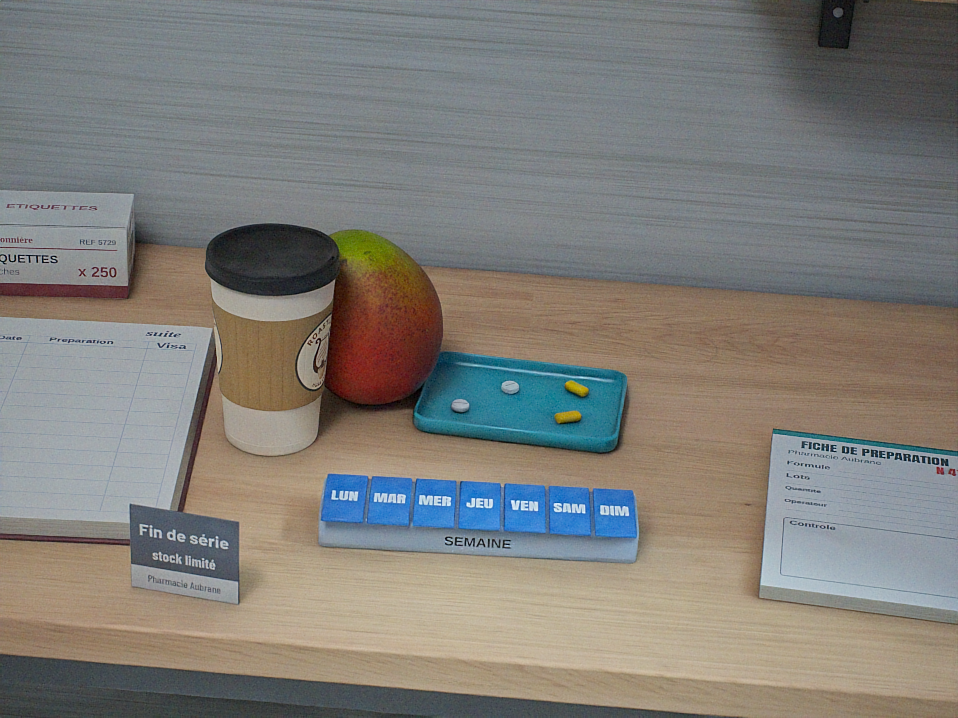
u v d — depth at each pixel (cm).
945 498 152.9
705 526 150.0
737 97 176.0
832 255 181.9
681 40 174.1
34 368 161.5
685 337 175.1
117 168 182.8
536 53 175.5
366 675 136.3
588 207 181.4
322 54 176.8
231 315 149.8
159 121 180.6
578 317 177.3
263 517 148.0
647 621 139.6
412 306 157.2
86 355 163.7
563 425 160.8
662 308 179.5
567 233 182.7
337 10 175.0
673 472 156.2
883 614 141.6
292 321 149.4
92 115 180.8
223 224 184.5
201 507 148.7
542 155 179.6
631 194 180.6
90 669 142.0
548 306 178.7
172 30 176.8
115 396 158.4
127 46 177.7
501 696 136.4
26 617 136.4
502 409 162.4
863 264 182.1
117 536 144.1
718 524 150.4
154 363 163.2
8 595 138.3
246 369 151.4
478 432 158.4
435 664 135.6
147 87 179.3
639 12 173.3
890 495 152.9
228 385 153.3
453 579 142.6
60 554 142.7
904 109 175.5
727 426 162.6
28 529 143.9
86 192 184.1
